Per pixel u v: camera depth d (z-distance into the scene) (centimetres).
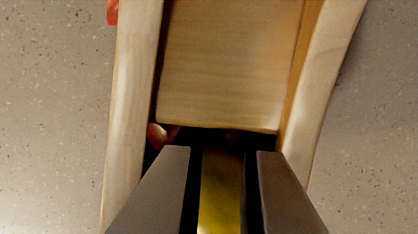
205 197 23.5
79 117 34.0
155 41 21.6
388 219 37.5
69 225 35.9
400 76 34.7
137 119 23.4
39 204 35.4
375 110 35.2
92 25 32.5
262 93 24.4
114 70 22.4
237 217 23.7
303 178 24.9
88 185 35.3
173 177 9.1
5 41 32.4
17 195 35.1
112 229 7.6
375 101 35.1
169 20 23.0
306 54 22.1
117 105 23.1
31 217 35.6
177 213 8.1
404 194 37.1
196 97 24.3
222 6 22.9
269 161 9.8
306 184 25.0
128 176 24.3
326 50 21.9
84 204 35.6
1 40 32.4
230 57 23.8
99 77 33.4
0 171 34.6
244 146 29.7
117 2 22.4
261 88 24.3
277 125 25.0
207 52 23.6
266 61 23.9
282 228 7.9
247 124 24.9
